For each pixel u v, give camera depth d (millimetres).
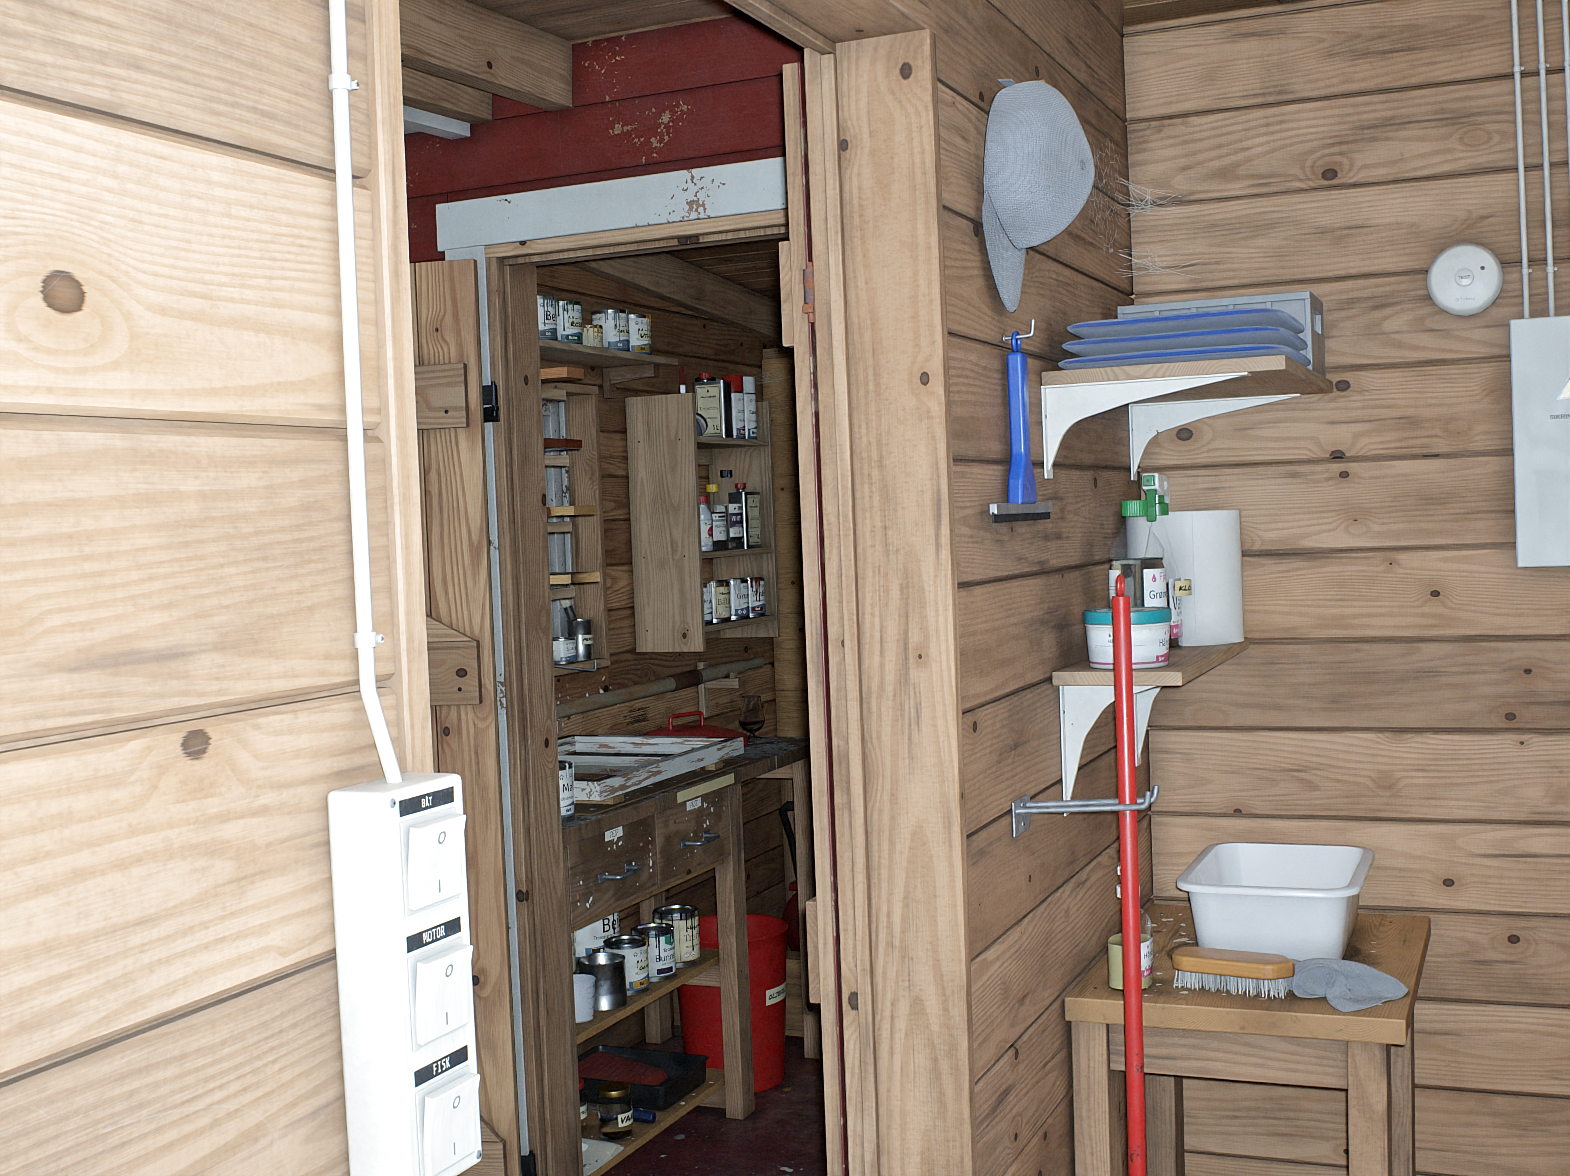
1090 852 2421
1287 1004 2173
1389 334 2604
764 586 5294
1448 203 2559
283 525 876
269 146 874
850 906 1914
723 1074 4298
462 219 3262
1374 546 2631
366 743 935
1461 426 2569
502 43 2953
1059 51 2366
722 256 4993
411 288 3231
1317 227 2638
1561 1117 2557
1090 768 2430
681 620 4887
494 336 3246
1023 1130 2085
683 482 4862
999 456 2049
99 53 766
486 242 3243
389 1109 893
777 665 5833
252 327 859
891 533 1873
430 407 3212
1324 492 2656
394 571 957
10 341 719
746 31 3025
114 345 774
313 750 894
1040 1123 2155
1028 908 2125
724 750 4182
